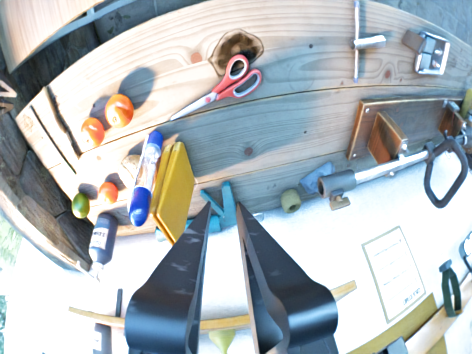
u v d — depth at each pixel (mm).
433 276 386
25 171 349
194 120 415
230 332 374
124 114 322
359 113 442
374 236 556
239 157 505
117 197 492
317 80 387
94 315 352
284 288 63
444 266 319
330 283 503
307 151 525
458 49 285
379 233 557
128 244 680
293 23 303
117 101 309
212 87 372
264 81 379
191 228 88
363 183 699
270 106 419
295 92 403
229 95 378
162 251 651
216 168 519
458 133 394
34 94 392
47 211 446
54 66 491
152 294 50
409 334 313
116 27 802
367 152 534
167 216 340
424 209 551
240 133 457
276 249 82
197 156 483
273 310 59
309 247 590
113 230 573
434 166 659
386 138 413
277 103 416
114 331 459
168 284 60
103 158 433
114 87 327
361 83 397
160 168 376
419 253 459
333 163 576
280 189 619
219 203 620
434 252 434
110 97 338
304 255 577
